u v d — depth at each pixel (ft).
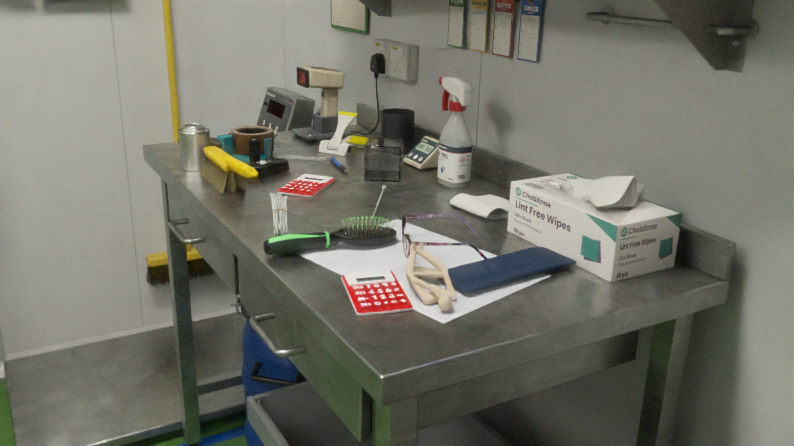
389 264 3.808
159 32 7.980
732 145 3.696
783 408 3.669
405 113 6.030
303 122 7.421
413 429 3.091
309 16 7.814
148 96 8.123
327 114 6.358
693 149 3.900
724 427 3.994
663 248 3.777
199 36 8.198
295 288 3.517
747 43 3.544
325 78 6.194
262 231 4.226
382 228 4.146
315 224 4.355
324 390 3.572
